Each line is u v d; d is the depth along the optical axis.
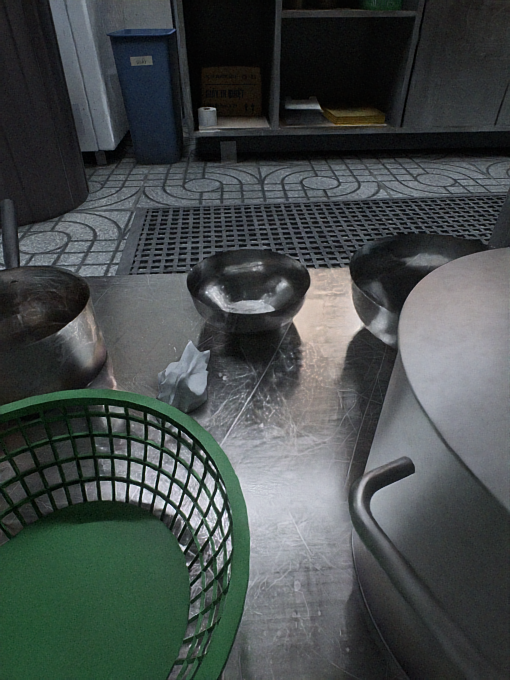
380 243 0.536
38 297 0.505
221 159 1.622
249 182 1.440
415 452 0.190
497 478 0.145
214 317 0.471
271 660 0.264
